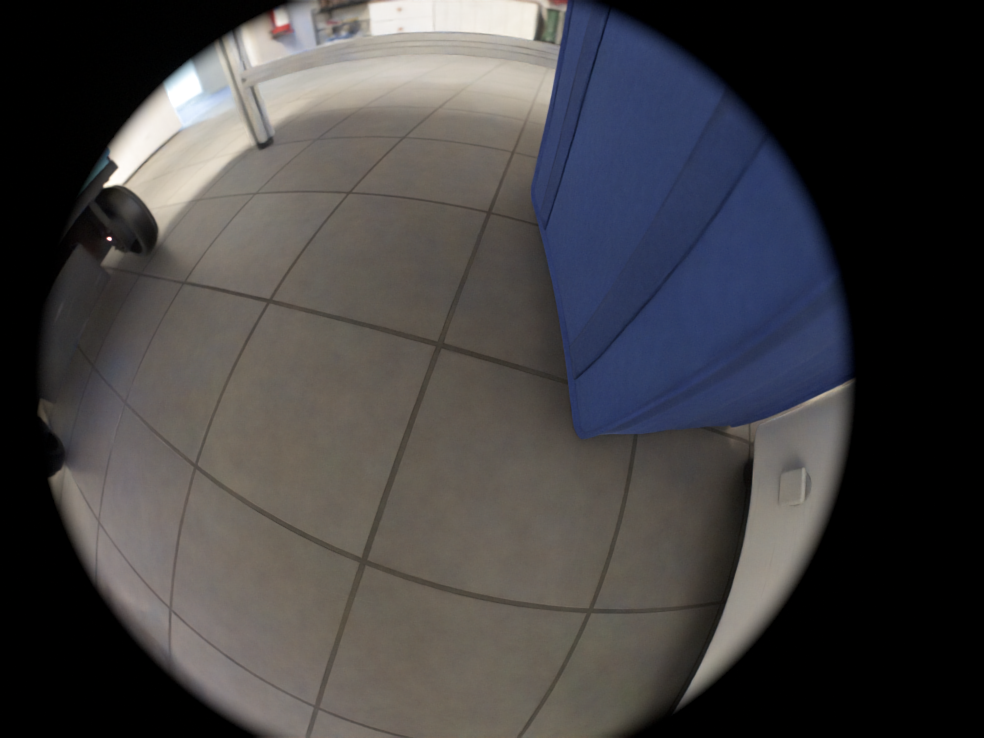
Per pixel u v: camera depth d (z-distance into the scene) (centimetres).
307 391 26.4
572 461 24.1
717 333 9.1
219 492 22.6
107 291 34.3
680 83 6.2
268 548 21.0
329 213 35.4
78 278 19.9
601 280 20.2
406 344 28.0
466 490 23.4
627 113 11.6
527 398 26.2
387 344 28.1
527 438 24.9
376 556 21.4
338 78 73.7
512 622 19.1
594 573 20.4
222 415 25.4
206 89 134.5
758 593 10.8
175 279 32.8
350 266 31.6
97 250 27.5
